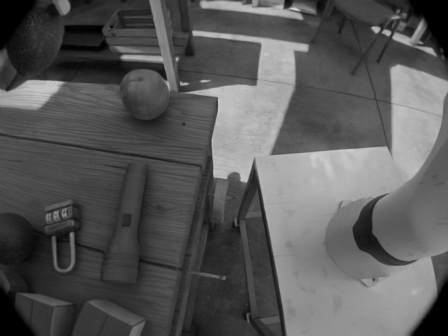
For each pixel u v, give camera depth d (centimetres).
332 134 146.6
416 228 24.2
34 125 38.6
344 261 40.5
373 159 54.0
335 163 53.3
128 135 37.6
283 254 43.6
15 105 41.2
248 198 73.6
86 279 27.1
